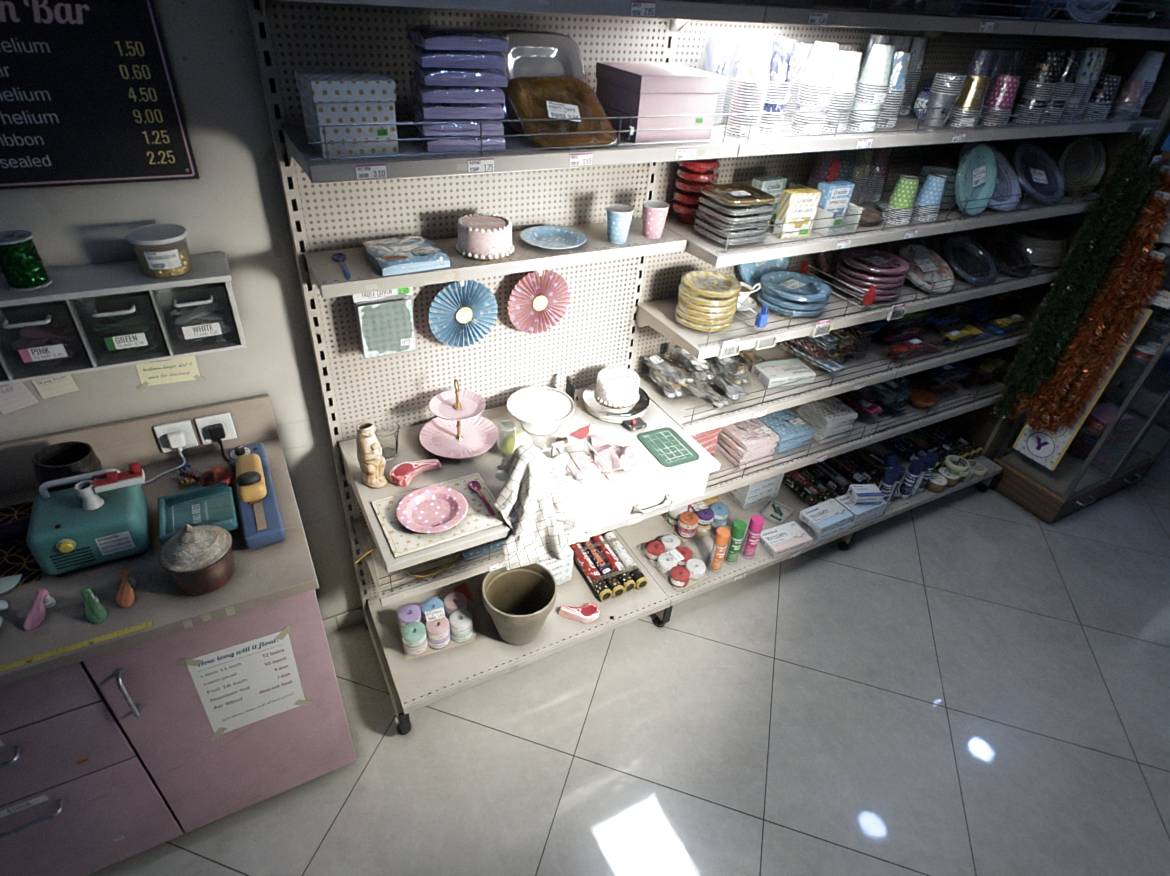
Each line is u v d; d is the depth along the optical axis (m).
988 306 2.910
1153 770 2.185
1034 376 2.875
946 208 2.270
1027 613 2.709
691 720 2.221
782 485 3.023
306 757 1.825
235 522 1.531
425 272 1.546
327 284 1.454
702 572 2.490
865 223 2.056
